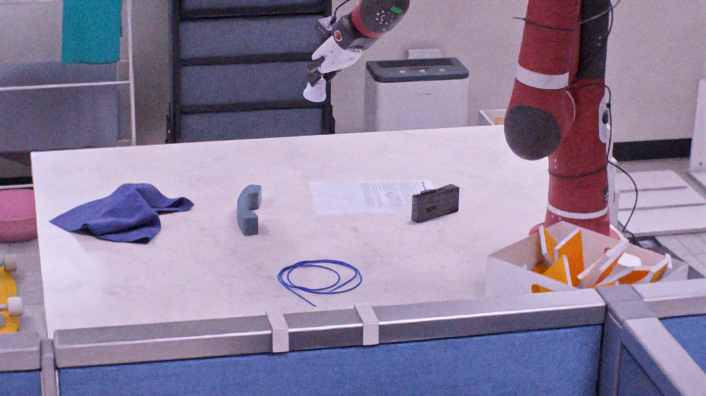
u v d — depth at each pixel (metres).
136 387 1.939
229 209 3.625
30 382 1.905
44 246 3.403
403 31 5.628
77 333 1.927
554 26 3.085
